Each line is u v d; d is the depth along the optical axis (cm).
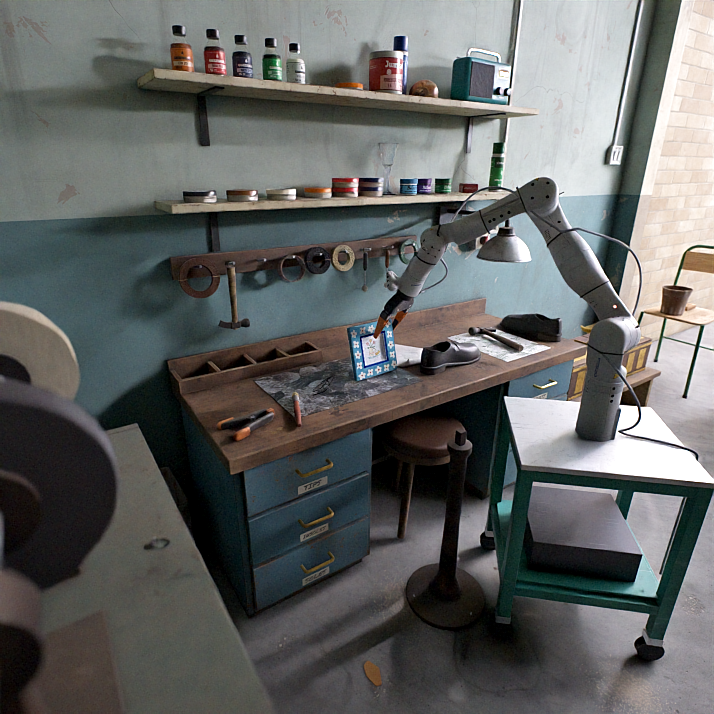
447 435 168.8
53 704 45.8
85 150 127.3
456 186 202.3
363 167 175.0
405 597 153.3
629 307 342.3
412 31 168.9
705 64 299.3
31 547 40.2
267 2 140.4
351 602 151.6
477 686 127.3
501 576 134.8
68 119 123.3
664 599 125.2
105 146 129.5
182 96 135.9
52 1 114.6
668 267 356.2
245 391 151.8
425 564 166.3
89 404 147.9
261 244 162.6
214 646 51.8
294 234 168.1
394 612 148.3
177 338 156.7
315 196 154.3
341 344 192.5
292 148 158.2
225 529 143.3
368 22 159.1
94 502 42.0
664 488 113.9
